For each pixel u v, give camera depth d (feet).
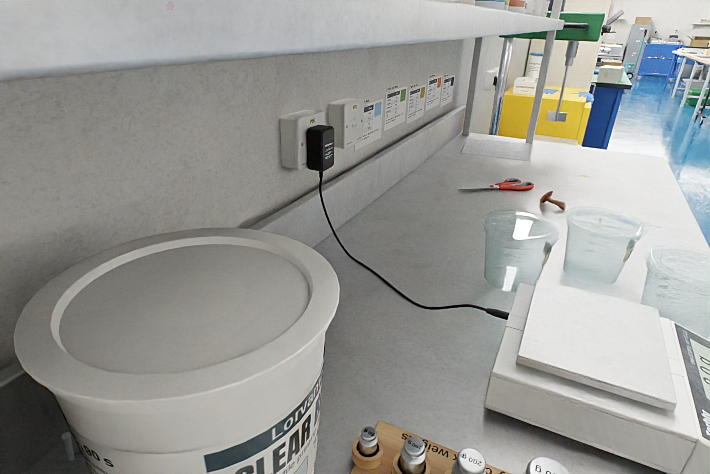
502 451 1.484
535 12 3.930
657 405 1.363
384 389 1.717
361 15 0.729
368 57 3.138
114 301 1.090
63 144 1.384
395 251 2.741
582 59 10.239
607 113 13.467
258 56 0.531
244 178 2.208
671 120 22.287
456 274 2.513
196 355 0.927
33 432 1.364
